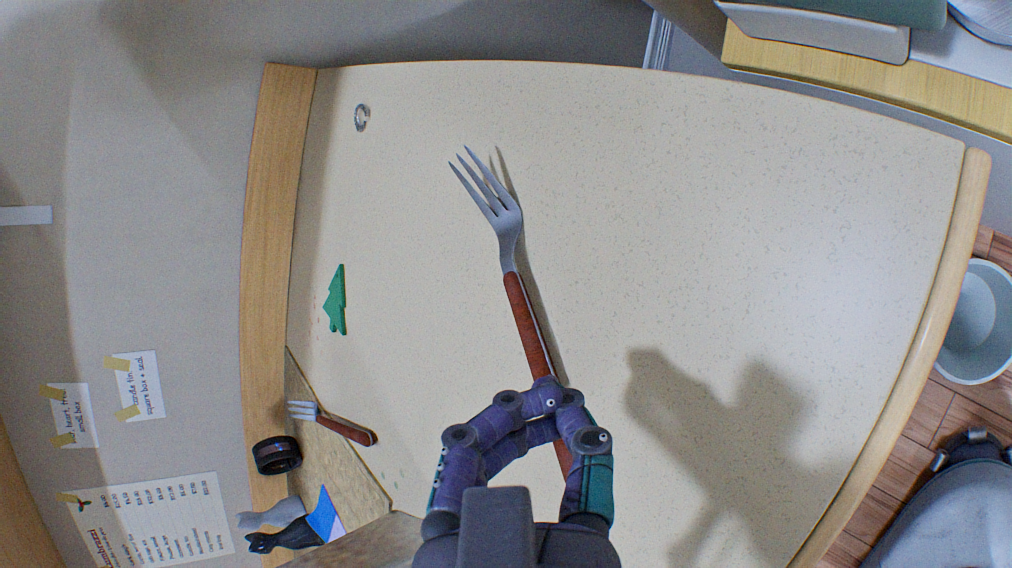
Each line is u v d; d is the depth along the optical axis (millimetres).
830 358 150
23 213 341
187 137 464
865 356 139
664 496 206
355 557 316
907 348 126
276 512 609
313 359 547
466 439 148
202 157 486
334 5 516
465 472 137
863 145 135
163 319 514
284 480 705
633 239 218
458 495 129
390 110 385
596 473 136
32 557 338
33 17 275
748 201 174
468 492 96
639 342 217
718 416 187
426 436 360
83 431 460
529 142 265
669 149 200
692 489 195
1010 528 303
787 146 159
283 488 708
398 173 376
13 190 327
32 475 407
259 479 671
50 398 416
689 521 195
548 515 264
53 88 326
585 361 242
